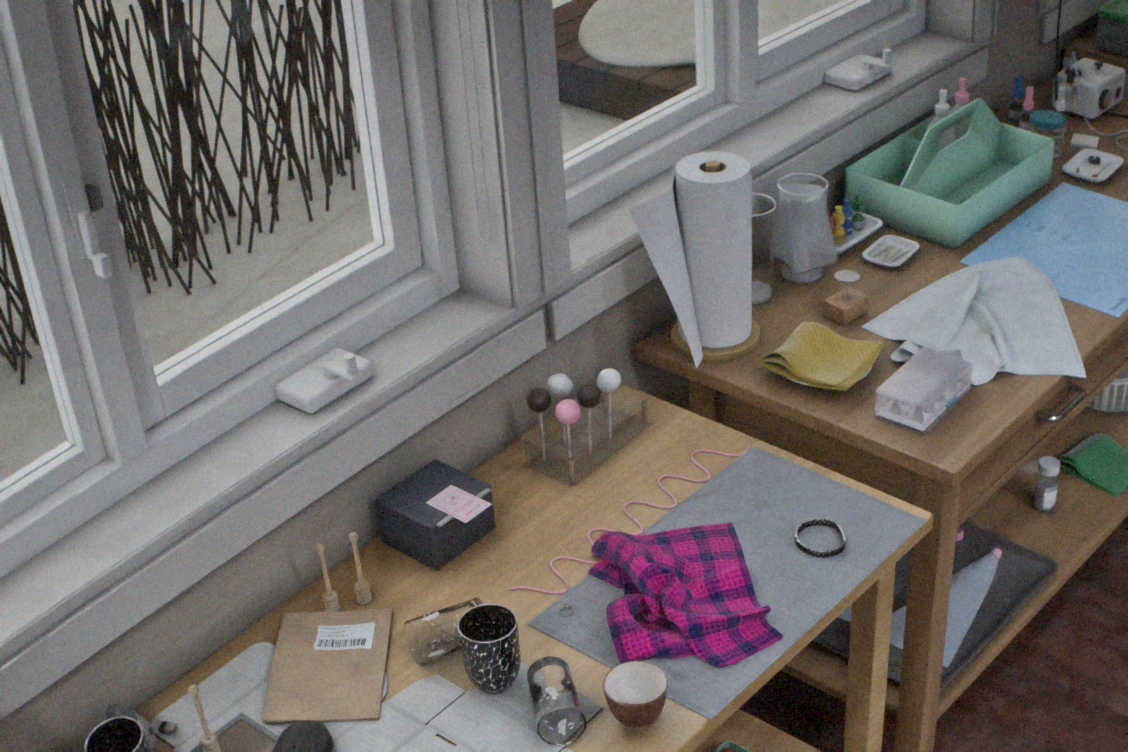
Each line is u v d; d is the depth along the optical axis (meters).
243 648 2.166
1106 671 3.200
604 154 2.564
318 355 2.229
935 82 2.982
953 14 3.033
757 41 2.744
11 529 1.951
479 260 2.329
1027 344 2.555
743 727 2.752
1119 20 3.228
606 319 2.534
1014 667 3.216
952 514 2.448
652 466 2.418
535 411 2.358
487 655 2.011
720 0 2.615
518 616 2.189
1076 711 3.124
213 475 2.082
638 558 2.158
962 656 2.881
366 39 2.077
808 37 2.856
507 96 2.126
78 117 1.784
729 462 2.419
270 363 2.188
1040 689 3.170
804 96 2.860
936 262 2.753
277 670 2.114
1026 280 2.693
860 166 2.868
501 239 2.273
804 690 3.190
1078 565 3.068
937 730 3.101
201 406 2.121
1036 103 3.238
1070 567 3.049
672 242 2.399
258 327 2.158
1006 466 2.559
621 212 2.548
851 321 2.614
